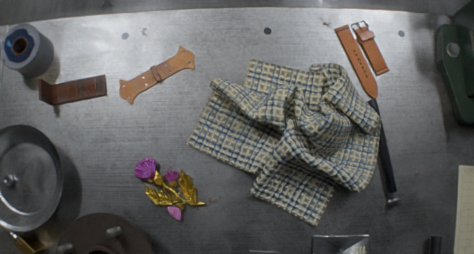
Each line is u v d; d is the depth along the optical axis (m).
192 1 1.520
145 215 0.509
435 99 0.545
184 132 0.528
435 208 0.518
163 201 0.504
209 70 0.543
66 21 0.552
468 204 0.519
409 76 0.550
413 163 0.528
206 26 0.554
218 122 0.527
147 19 0.554
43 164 0.504
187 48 0.548
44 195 0.497
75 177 0.514
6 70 0.537
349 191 0.520
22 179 0.499
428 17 0.567
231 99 0.494
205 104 0.535
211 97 0.534
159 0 1.518
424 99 0.544
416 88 0.547
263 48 0.551
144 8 1.511
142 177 0.503
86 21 0.552
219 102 0.531
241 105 0.492
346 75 0.518
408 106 0.542
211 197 0.515
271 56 0.549
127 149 0.523
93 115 0.529
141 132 0.527
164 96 0.536
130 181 0.516
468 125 0.540
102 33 0.550
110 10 1.508
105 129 0.526
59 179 0.478
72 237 0.447
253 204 0.515
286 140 0.479
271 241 0.507
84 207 0.508
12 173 0.500
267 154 0.505
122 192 0.513
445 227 0.514
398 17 0.565
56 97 0.528
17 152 0.505
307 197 0.515
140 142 0.525
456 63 0.535
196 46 0.549
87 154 0.520
